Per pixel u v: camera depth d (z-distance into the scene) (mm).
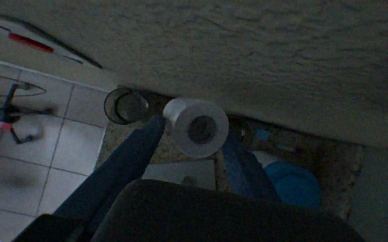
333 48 62
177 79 192
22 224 1259
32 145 1264
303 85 107
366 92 92
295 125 340
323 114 174
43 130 1269
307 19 51
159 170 421
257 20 57
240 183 80
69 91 1283
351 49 60
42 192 1269
